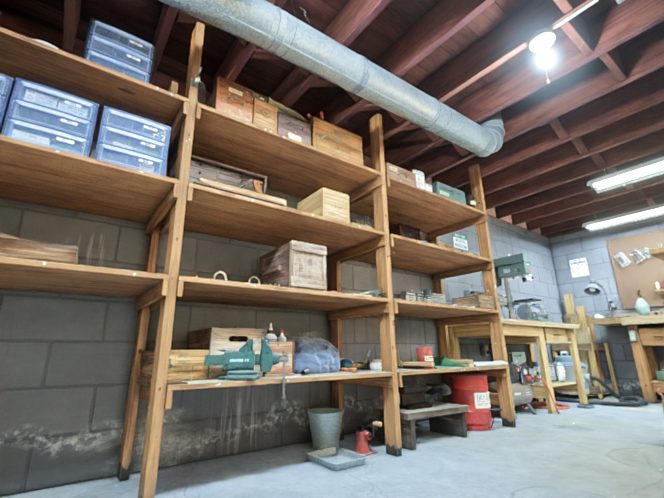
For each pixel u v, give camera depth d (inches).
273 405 87.15
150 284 60.18
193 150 80.67
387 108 82.64
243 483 61.49
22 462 59.42
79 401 65.58
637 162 136.55
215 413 78.90
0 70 57.46
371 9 69.76
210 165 77.68
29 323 63.92
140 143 61.48
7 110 50.03
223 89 71.49
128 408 66.94
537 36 73.68
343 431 92.57
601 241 186.30
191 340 74.14
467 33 85.68
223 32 84.59
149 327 75.12
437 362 104.56
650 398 146.83
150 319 75.57
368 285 114.92
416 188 100.81
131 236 77.03
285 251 74.80
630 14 76.11
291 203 104.20
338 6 78.62
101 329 70.04
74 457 63.39
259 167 88.38
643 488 57.27
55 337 65.61
